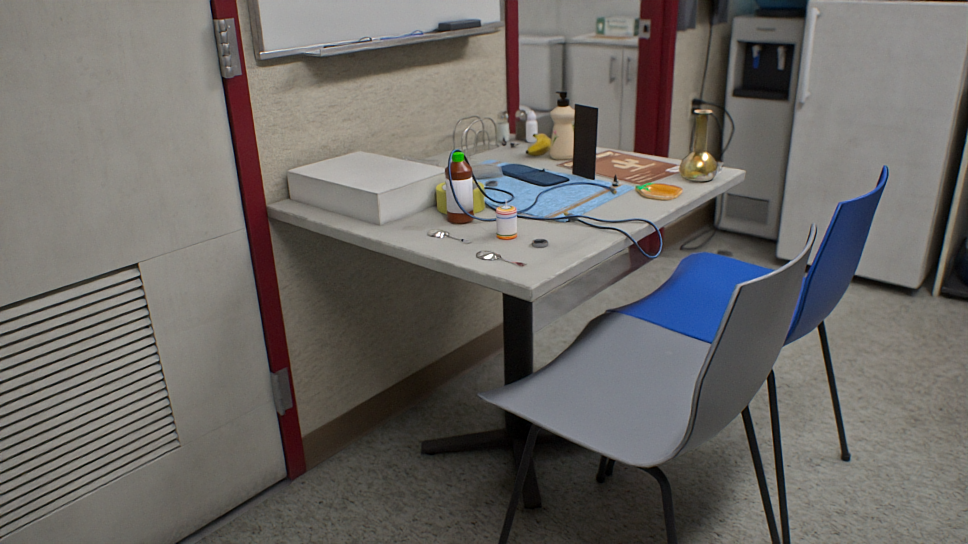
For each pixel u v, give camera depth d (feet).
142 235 4.851
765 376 4.215
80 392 4.781
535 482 6.067
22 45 4.059
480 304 7.848
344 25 5.620
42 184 4.309
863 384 7.440
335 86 5.762
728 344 3.593
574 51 12.512
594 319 5.642
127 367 5.015
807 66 8.976
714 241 11.224
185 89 4.844
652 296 6.059
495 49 7.089
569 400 4.655
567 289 9.740
